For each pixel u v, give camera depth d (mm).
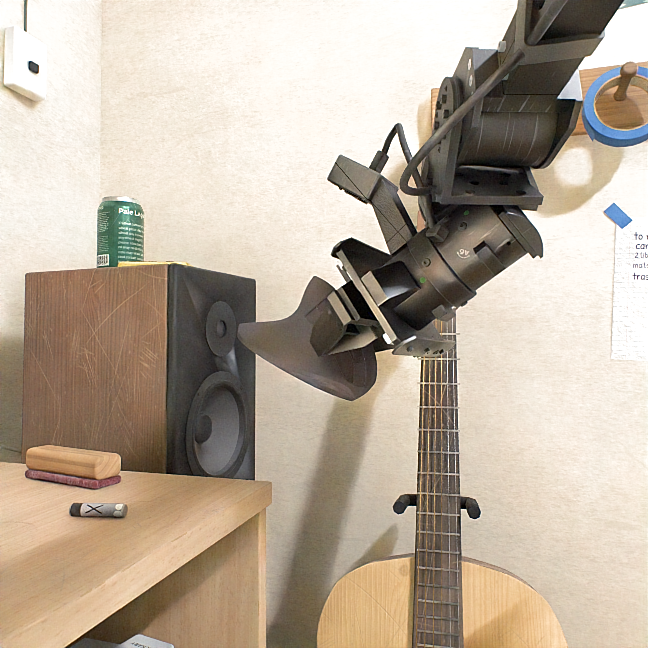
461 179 408
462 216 408
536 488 842
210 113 1019
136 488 548
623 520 808
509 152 366
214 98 1018
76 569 352
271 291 973
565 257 843
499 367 863
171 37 1048
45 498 513
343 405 929
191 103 1031
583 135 842
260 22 998
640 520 802
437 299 420
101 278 720
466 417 874
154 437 680
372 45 939
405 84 921
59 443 736
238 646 561
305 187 963
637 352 810
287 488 951
